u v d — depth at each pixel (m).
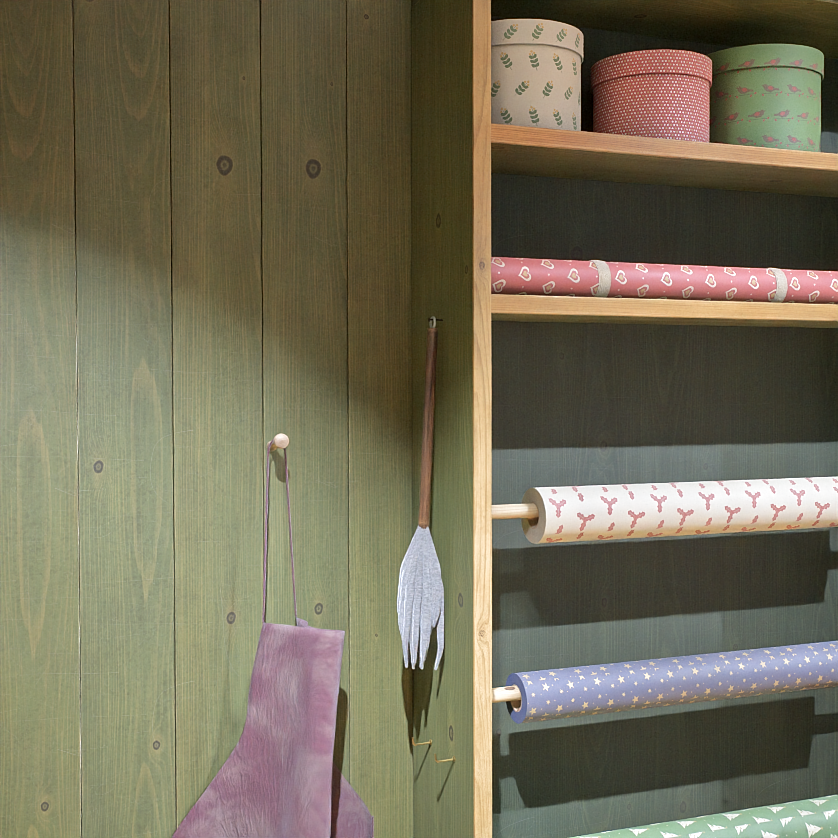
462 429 1.705
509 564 1.948
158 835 1.759
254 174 1.789
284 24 1.800
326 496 1.843
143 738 1.747
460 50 1.695
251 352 1.793
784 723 2.163
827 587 2.193
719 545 2.101
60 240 1.687
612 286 1.759
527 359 1.951
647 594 2.048
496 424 1.933
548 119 1.720
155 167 1.734
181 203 1.749
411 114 1.874
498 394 1.933
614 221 2.006
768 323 2.027
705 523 1.892
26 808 1.688
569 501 1.801
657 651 2.058
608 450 2.013
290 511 1.822
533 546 1.964
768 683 1.946
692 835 1.905
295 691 1.734
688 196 2.060
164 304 1.743
